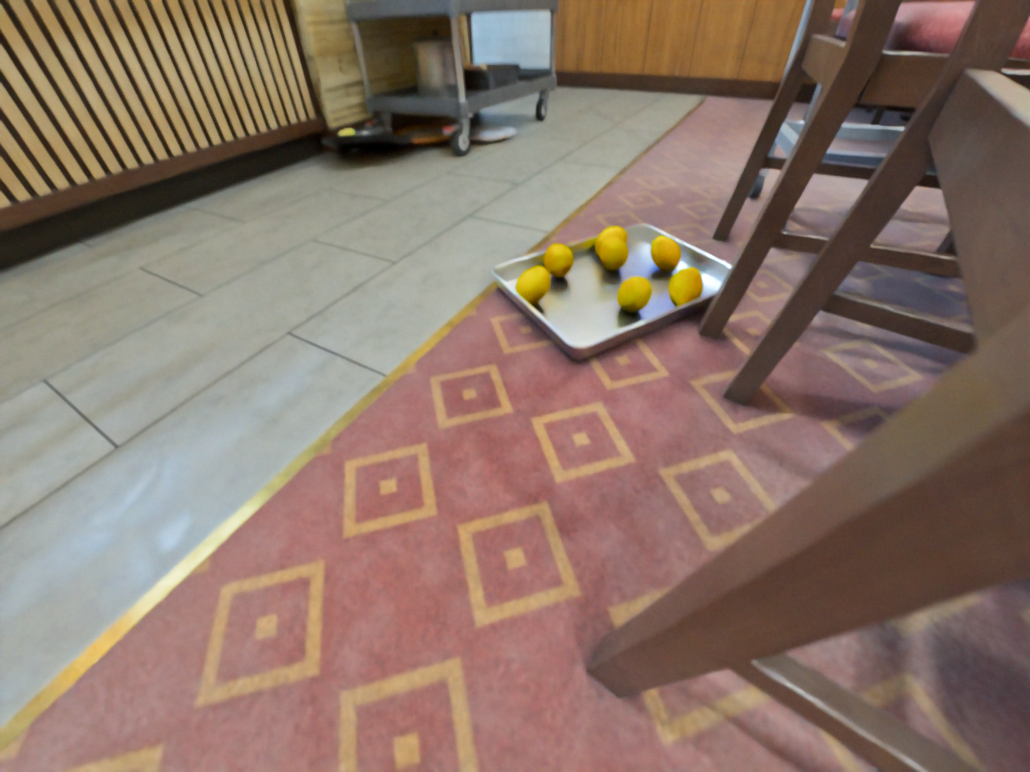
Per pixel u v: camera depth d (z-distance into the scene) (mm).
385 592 406
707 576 195
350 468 520
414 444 546
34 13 896
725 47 2371
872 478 109
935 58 392
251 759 311
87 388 650
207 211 1258
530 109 2308
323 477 511
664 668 242
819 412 562
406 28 1764
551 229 1044
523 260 846
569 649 365
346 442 552
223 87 1279
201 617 390
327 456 535
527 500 479
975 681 328
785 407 572
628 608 388
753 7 2203
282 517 471
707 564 206
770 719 320
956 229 179
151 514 476
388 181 1392
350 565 428
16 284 947
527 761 308
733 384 568
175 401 621
